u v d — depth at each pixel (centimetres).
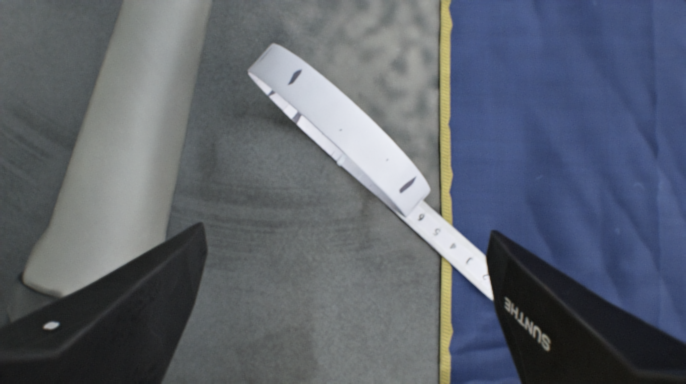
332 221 22.0
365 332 21.7
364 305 21.7
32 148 22.6
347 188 22.0
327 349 21.7
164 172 18.2
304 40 22.5
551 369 9.3
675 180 21.4
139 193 17.4
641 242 21.3
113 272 9.7
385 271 21.8
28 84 22.8
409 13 22.4
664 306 21.2
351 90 22.3
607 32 21.9
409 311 21.7
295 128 22.3
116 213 16.9
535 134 21.8
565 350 8.8
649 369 7.1
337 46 22.4
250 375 21.7
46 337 7.5
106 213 16.8
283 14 22.6
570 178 21.6
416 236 21.8
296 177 22.1
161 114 17.7
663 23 21.8
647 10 21.9
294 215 22.1
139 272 9.7
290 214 22.1
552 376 9.3
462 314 21.4
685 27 21.8
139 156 17.3
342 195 22.0
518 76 21.9
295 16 22.6
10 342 7.4
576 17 22.0
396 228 21.9
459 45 22.1
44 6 23.0
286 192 22.1
